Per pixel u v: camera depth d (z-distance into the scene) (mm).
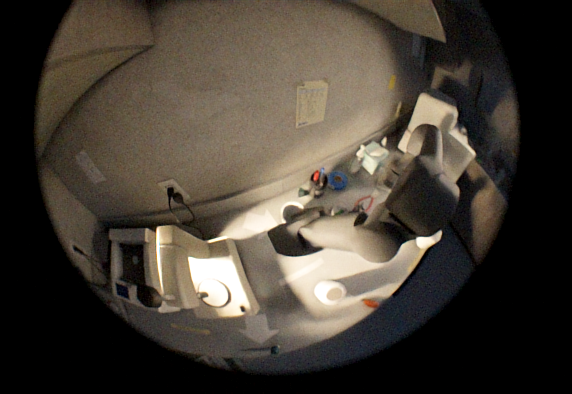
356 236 118
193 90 252
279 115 374
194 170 355
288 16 238
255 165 440
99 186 196
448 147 329
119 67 139
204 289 183
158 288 120
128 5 54
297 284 259
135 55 151
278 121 383
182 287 103
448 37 294
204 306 134
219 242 327
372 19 299
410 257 207
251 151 402
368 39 341
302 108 390
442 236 479
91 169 161
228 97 293
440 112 355
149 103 216
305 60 314
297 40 278
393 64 461
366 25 308
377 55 394
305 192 557
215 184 417
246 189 481
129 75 162
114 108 169
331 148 567
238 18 208
